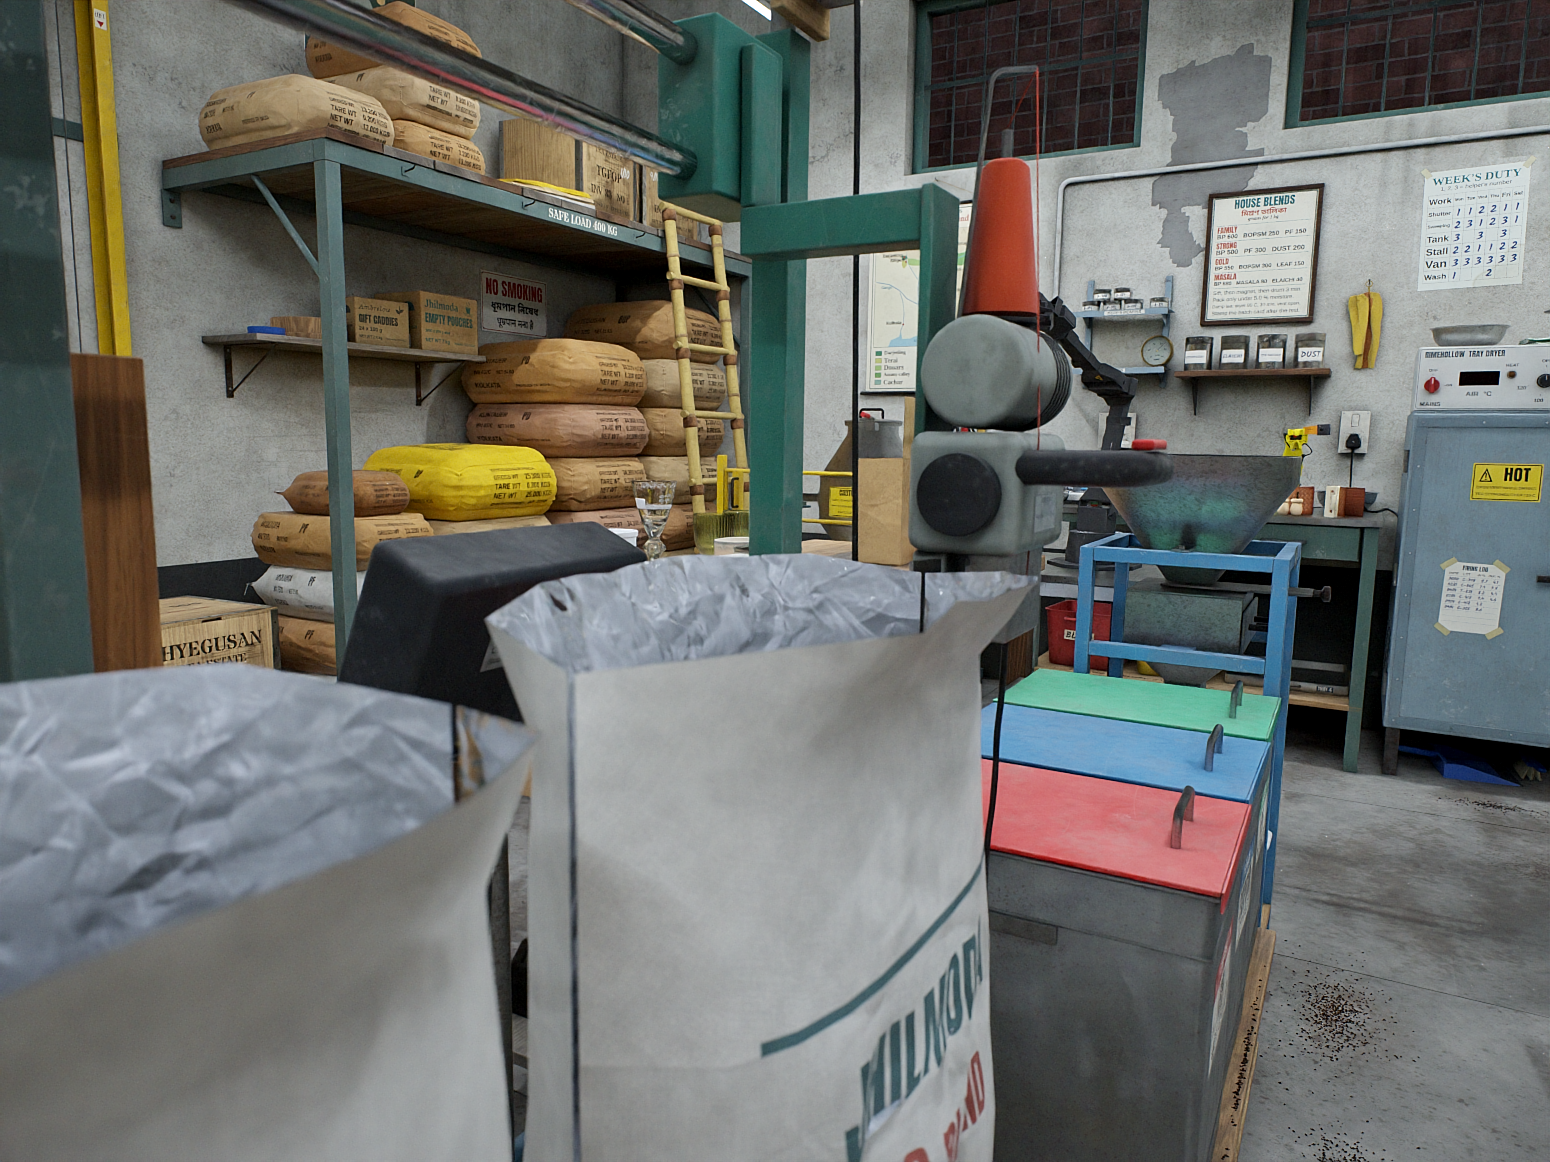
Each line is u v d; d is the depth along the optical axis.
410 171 3.160
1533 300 3.478
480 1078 0.294
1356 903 2.383
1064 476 0.713
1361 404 3.760
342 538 3.054
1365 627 3.272
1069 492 3.846
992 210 0.791
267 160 3.028
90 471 0.596
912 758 0.521
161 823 0.332
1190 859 1.038
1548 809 3.023
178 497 3.424
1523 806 3.045
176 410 3.396
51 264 0.535
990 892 1.081
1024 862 1.059
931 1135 0.544
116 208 3.091
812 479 4.919
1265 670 1.749
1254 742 1.451
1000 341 0.731
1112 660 2.190
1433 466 3.116
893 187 4.558
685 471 4.660
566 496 4.103
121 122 3.179
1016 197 0.787
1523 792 3.169
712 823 0.414
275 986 0.200
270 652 3.068
